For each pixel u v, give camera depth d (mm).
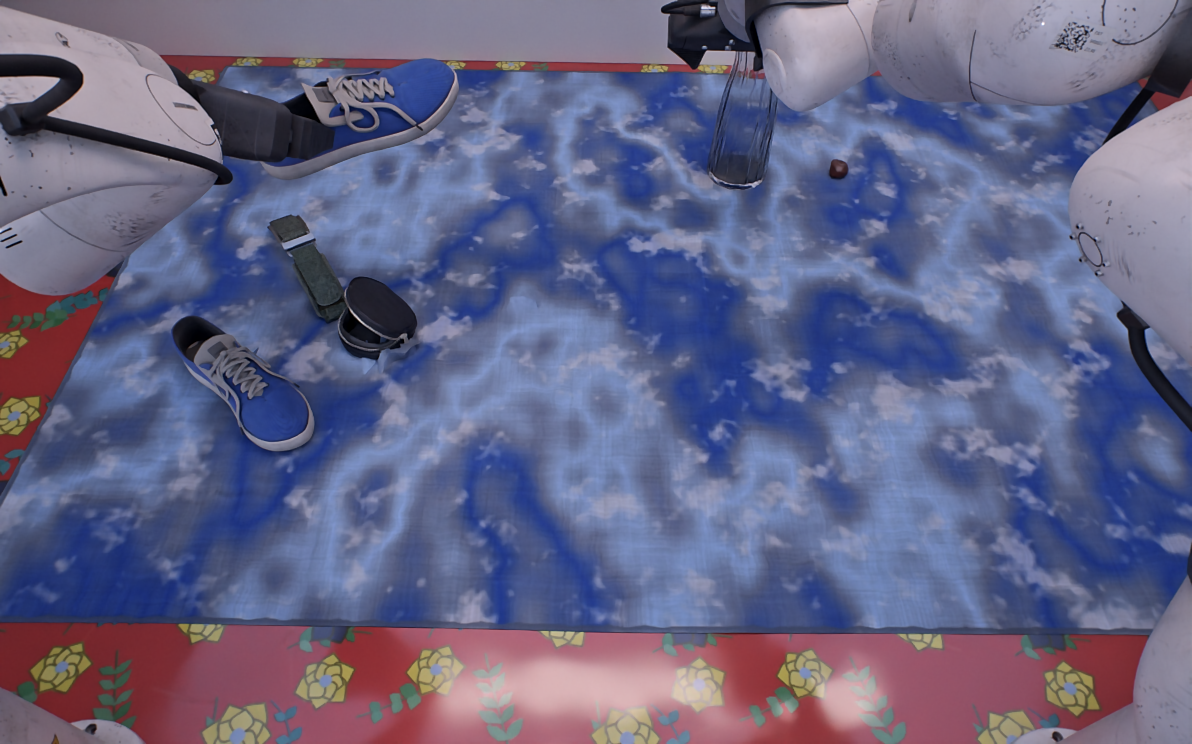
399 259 1002
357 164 1115
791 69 604
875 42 486
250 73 1248
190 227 1032
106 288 966
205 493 798
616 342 927
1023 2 363
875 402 881
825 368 909
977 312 966
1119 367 918
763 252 1022
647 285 982
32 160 338
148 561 753
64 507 786
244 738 661
